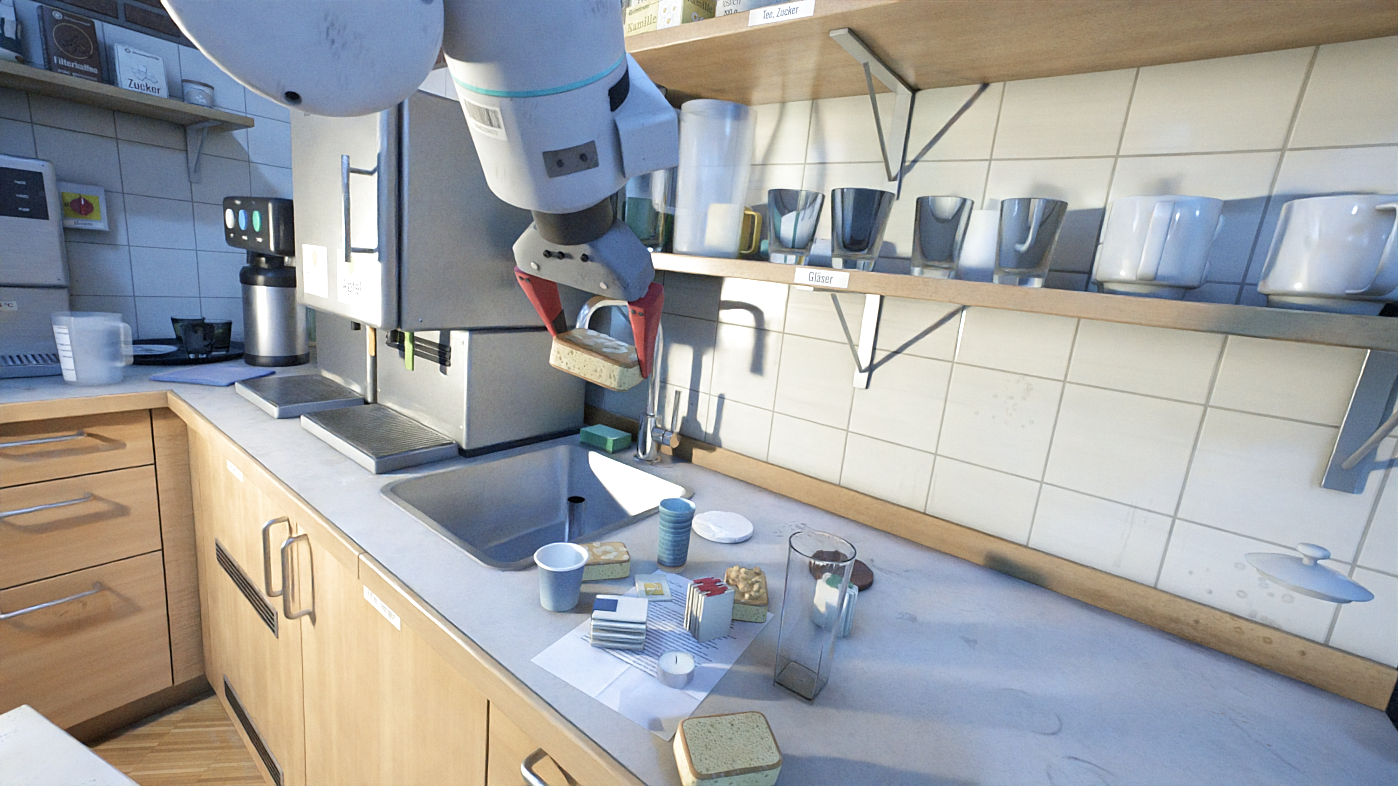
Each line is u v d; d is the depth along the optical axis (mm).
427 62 262
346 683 910
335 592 901
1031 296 559
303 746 1076
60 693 1333
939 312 891
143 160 1691
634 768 468
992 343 849
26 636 1271
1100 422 777
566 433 1293
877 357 958
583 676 564
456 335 1071
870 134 928
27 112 1516
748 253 998
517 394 1160
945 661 642
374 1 236
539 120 301
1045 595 808
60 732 438
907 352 927
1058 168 778
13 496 1213
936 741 527
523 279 461
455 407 1098
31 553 1250
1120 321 519
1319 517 663
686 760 441
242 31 225
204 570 1436
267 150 1911
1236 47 645
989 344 852
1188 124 696
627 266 406
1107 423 773
